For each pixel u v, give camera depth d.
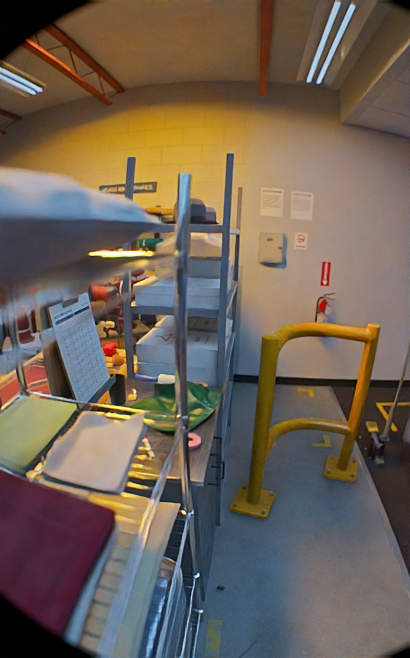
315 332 1.835
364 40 1.507
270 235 2.978
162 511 0.627
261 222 3.010
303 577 1.229
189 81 2.570
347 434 1.969
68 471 0.417
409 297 3.140
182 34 1.645
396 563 1.232
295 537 1.510
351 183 2.855
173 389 1.158
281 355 3.369
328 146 2.759
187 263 0.552
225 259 1.194
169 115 2.716
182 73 2.372
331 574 1.232
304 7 1.231
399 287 3.118
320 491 1.887
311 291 3.174
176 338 0.587
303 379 3.430
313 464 2.169
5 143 2.744
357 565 1.269
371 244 3.014
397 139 2.674
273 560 1.350
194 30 1.598
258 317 3.268
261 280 3.165
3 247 0.154
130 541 0.503
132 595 0.389
